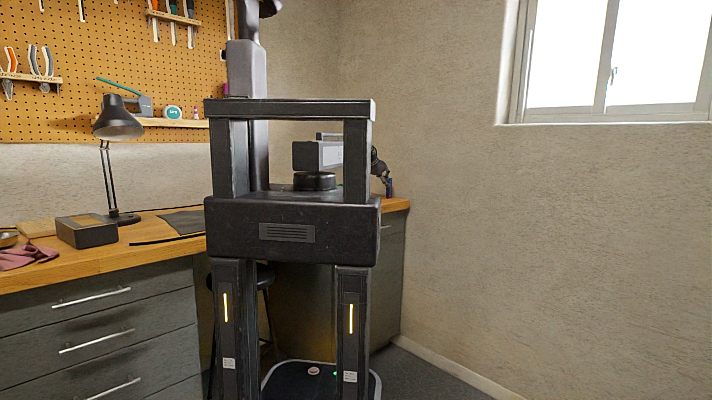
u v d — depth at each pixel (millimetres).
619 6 1307
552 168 1404
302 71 2026
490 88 1542
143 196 1541
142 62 1447
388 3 1872
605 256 1313
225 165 905
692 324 1162
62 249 1000
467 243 1711
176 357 1149
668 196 1166
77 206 1382
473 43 1571
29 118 1234
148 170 1540
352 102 828
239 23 990
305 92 2061
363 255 893
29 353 883
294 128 2044
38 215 1304
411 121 1858
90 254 964
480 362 1739
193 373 1198
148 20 1432
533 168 1455
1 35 1158
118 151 1452
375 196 980
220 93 1691
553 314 1468
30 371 889
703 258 1124
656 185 1185
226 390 1013
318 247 906
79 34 1295
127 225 1271
